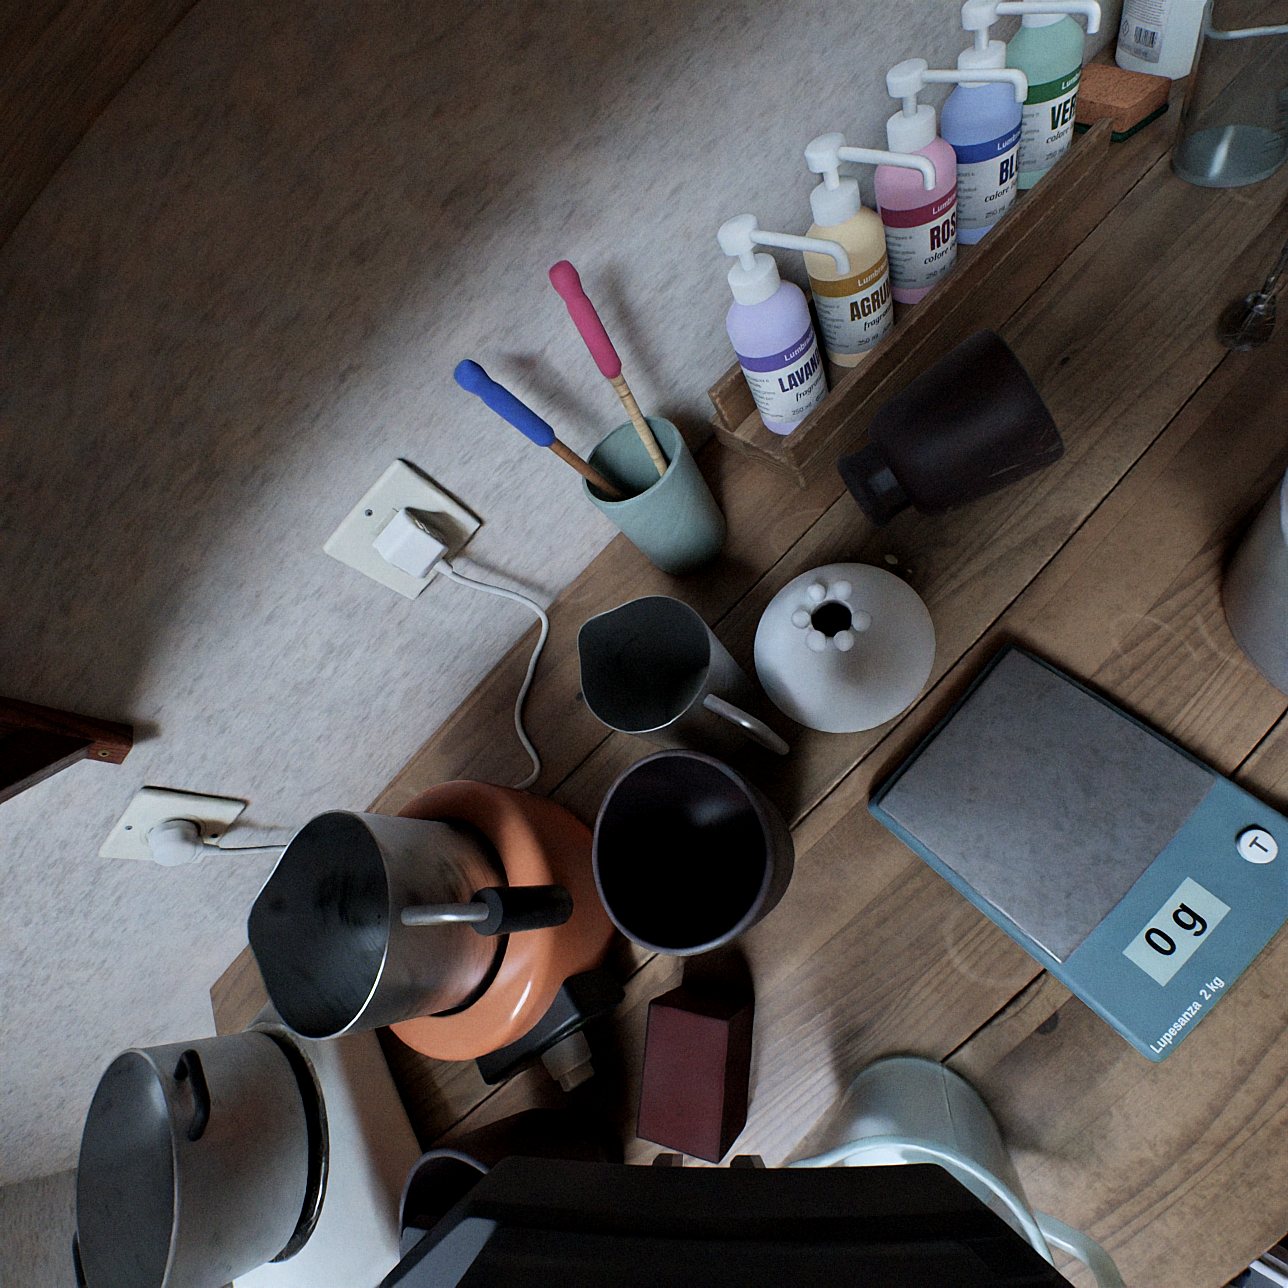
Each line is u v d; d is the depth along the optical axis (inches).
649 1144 11.80
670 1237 2.86
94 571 10.42
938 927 10.93
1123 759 9.65
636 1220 2.95
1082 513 12.42
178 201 7.82
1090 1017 9.09
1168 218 13.78
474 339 12.47
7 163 4.68
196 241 8.31
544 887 10.41
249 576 12.70
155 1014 20.54
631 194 12.25
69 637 10.81
